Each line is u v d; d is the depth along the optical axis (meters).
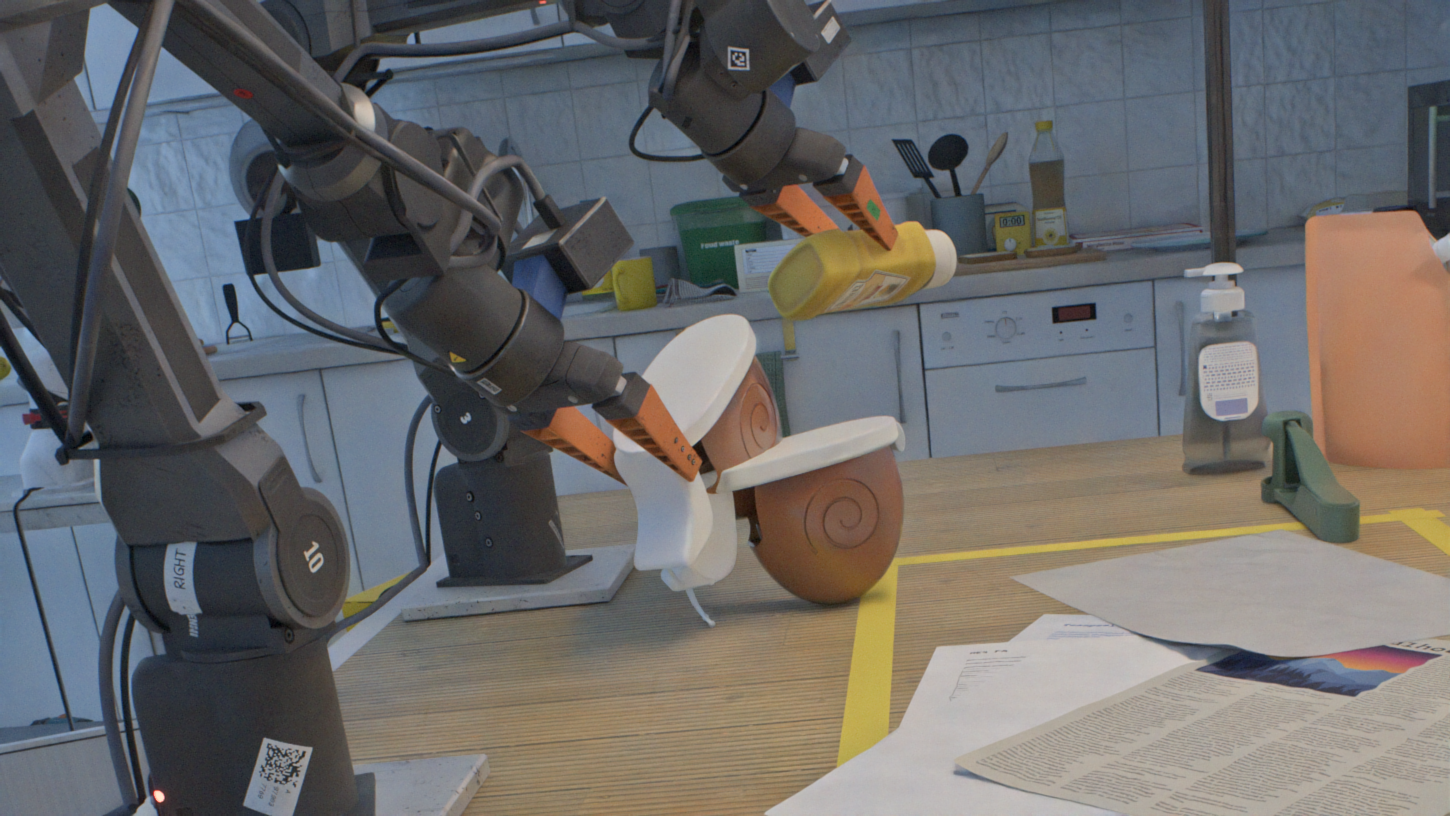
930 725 0.864
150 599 0.743
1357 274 1.362
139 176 3.819
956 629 1.044
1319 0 3.571
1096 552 1.204
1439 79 3.613
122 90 0.620
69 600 3.583
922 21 3.626
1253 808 0.711
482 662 1.092
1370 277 1.353
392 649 1.153
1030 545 1.249
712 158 1.122
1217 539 1.204
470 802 0.832
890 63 3.660
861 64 3.663
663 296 3.458
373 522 3.490
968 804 0.753
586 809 0.804
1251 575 1.093
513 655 1.101
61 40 0.606
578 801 0.816
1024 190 3.738
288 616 0.732
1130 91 3.655
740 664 1.021
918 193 3.753
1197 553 1.167
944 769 0.797
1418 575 1.049
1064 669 0.933
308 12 1.146
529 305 0.940
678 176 3.764
